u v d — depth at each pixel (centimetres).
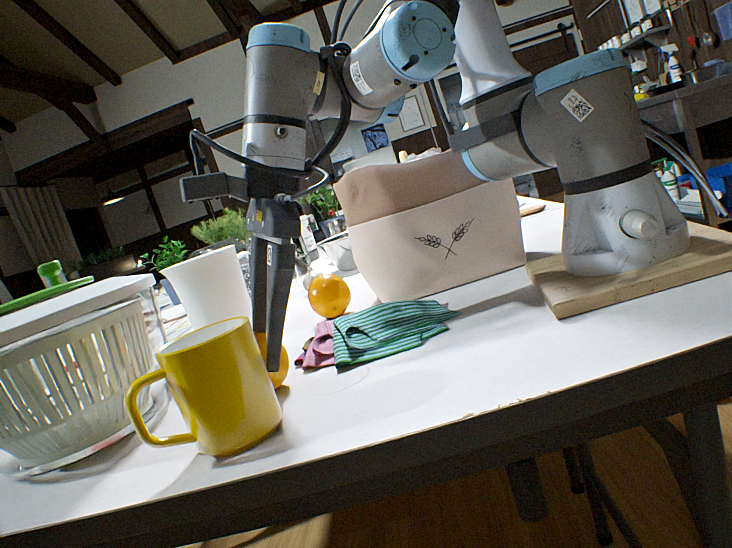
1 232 727.7
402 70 42.4
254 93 49.2
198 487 37.9
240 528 41.9
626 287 45.2
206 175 48.4
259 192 50.2
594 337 40.6
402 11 40.7
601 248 50.6
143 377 40.4
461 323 55.7
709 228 52.8
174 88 749.6
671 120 247.3
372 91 47.7
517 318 51.2
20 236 734.5
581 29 447.9
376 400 43.2
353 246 75.9
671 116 246.0
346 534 147.4
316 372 55.8
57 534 39.2
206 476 39.3
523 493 39.5
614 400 34.2
